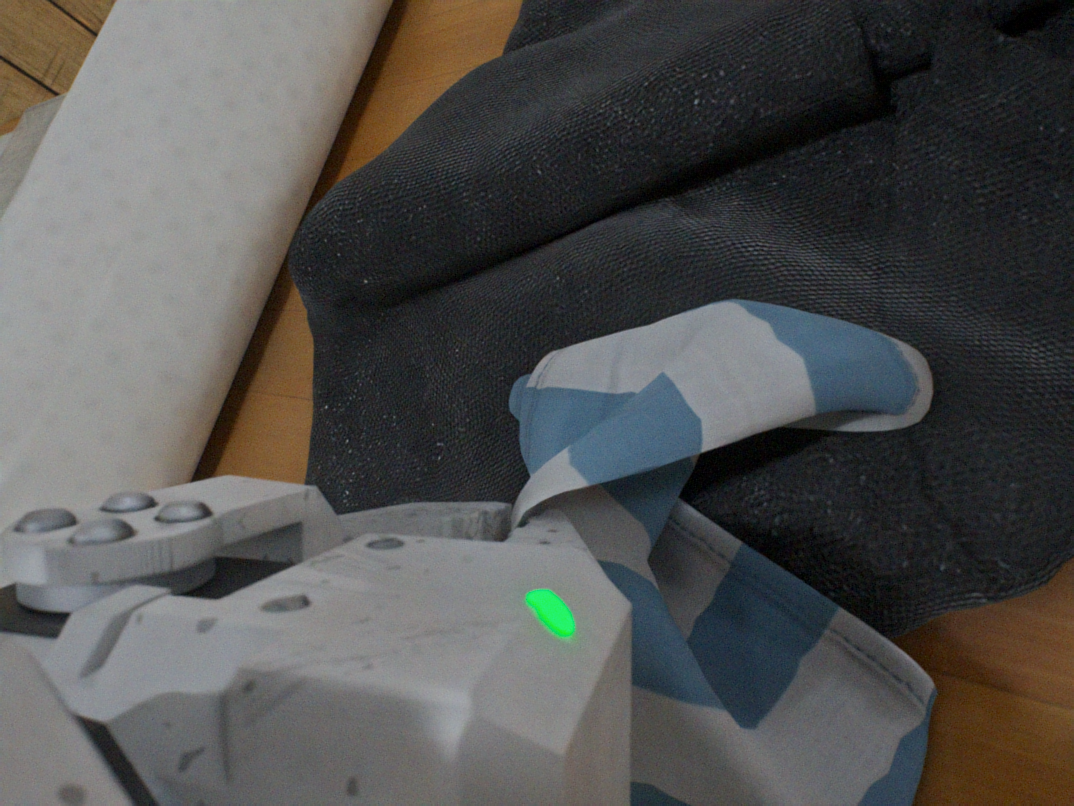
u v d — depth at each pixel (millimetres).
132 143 335
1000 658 165
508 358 251
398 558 88
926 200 205
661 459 148
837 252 209
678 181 247
